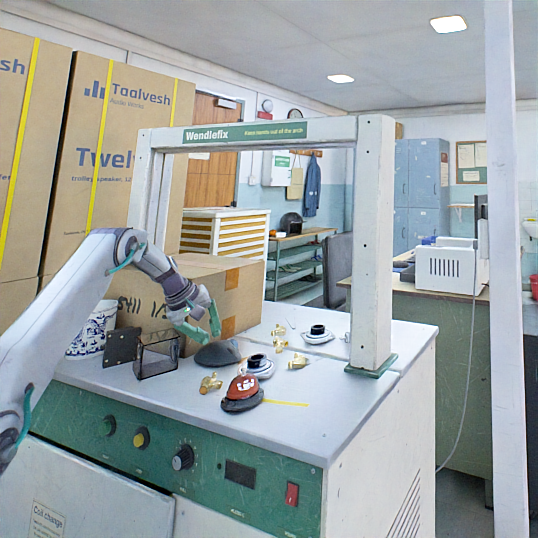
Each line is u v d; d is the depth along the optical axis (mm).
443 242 1894
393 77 3754
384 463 816
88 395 854
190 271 1064
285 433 672
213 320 924
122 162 1433
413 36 2719
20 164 1159
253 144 1120
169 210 1597
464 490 1475
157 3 2258
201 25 2565
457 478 1535
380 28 2586
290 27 2584
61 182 1255
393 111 5258
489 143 1357
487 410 1439
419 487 996
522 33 2648
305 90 4304
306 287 3967
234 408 734
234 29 2626
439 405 1505
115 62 1426
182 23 2536
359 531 708
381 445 806
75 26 2388
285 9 2319
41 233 1198
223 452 703
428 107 5075
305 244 4334
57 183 1246
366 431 749
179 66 3029
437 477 1539
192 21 2503
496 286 1276
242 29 2625
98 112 1366
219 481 697
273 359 956
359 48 2968
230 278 1097
